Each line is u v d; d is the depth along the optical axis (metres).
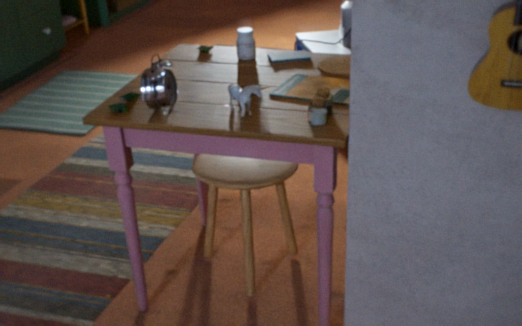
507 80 1.571
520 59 1.546
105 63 4.521
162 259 2.682
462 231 1.870
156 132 2.054
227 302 2.454
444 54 1.651
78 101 3.990
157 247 2.748
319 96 1.986
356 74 1.733
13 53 4.098
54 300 2.483
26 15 4.155
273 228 2.843
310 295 2.475
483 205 1.816
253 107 2.068
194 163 2.389
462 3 1.583
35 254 2.725
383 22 1.652
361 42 1.690
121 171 2.141
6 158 3.429
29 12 4.176
